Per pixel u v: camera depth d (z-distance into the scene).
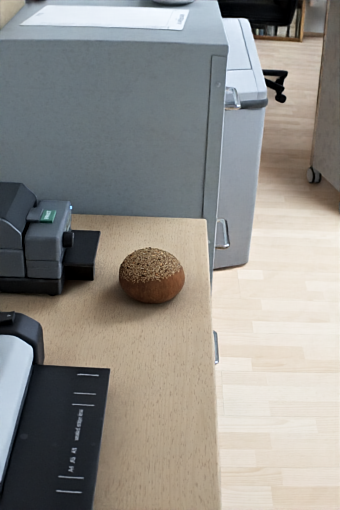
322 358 2.148
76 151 1.280
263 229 2.872
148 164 1.290
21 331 0.836
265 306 2.389
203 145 1.271
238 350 2.174
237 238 2.535
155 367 0.900
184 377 0.885
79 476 0.694
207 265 1.125
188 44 1.185
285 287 2.497
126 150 1.278
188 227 1.234
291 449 1.806
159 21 1.328
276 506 1.634
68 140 1.270
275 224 2.915
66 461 0.711
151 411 0.828
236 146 2.347
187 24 1.320
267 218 2.959
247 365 2.111
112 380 0.875
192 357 0.921
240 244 2.553
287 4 4.050
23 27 1.270
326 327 2.292
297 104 4.350
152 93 1.227
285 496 1.663
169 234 1.209
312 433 1.860
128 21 1.320
